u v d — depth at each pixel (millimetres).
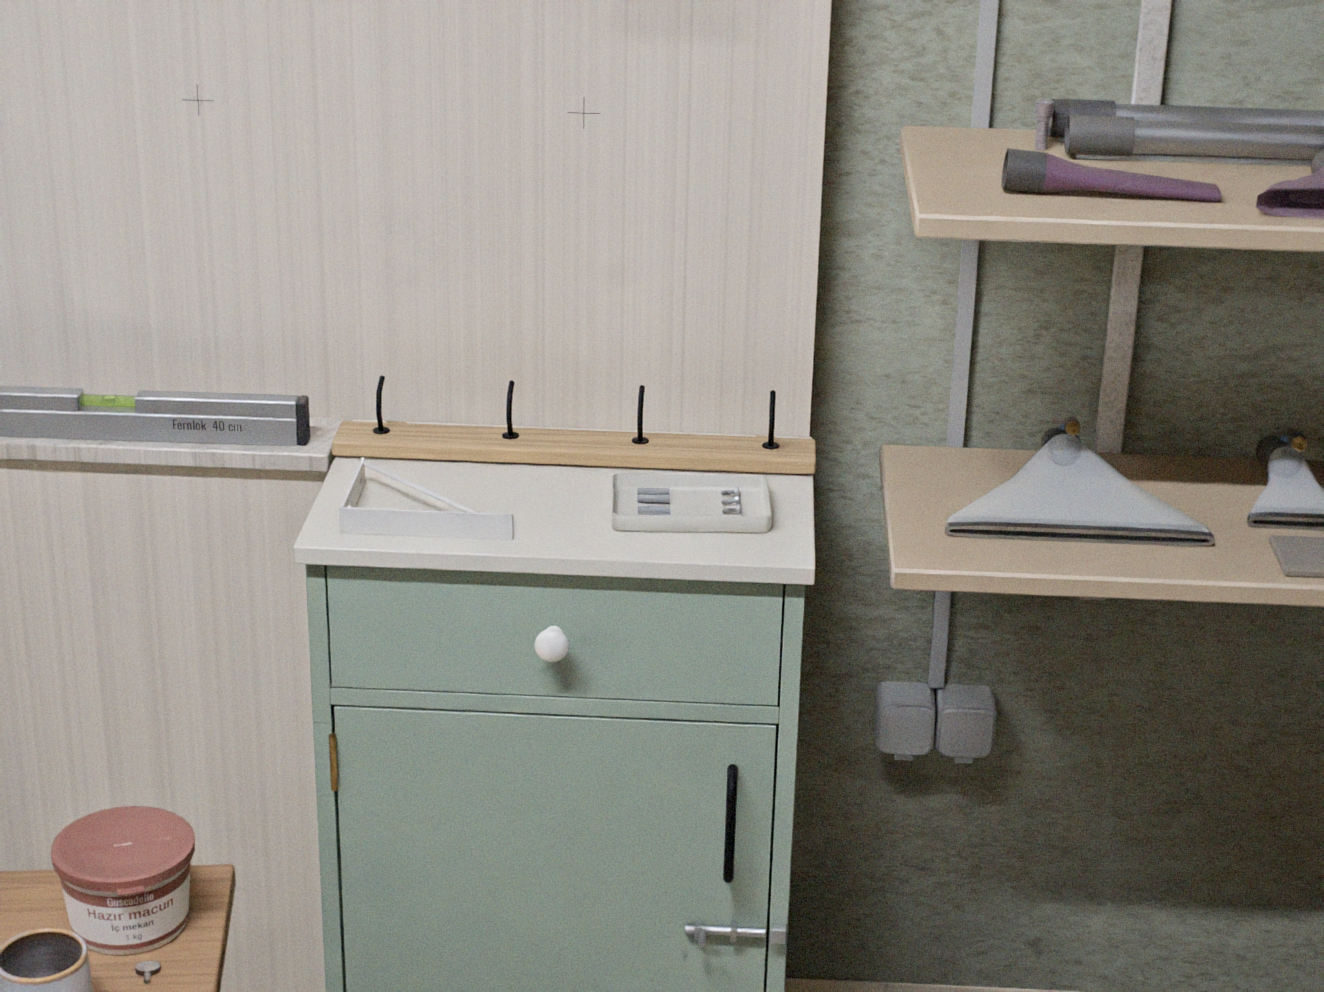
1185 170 2114
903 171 2296
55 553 2348
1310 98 2245
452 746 2167
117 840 2143
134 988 2079
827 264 2339
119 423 2287
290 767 2437
